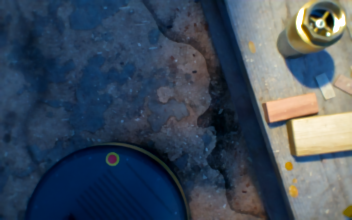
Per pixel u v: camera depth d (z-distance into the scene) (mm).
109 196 1024
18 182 1288
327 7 397
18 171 1289
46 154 1292
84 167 1028
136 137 1293
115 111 1298
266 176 1097
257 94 497
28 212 1024
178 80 1302
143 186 1025
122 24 1312
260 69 498
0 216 1282
